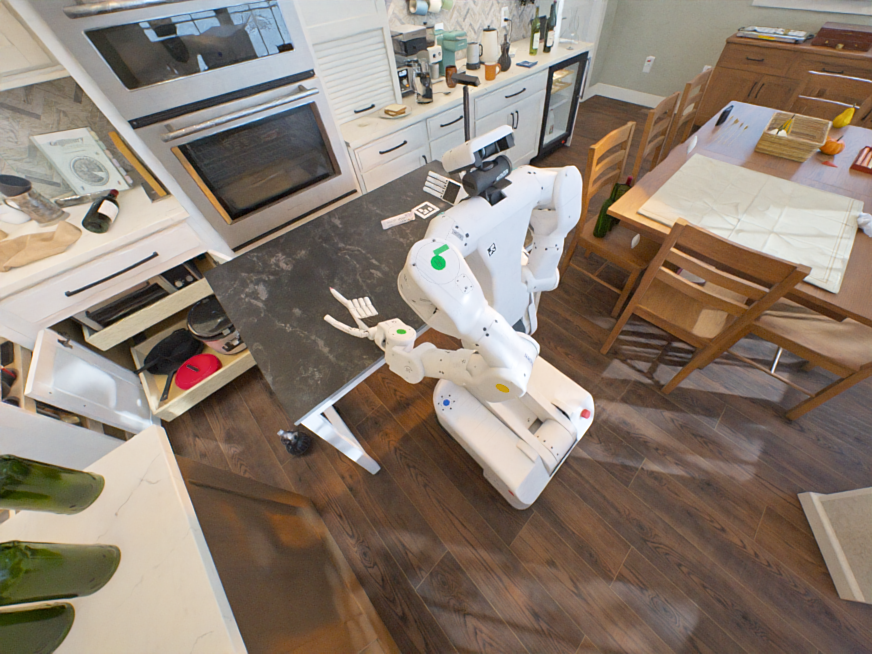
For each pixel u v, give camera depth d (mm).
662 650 1102
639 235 1684
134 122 1127
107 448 1285
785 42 2814
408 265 544
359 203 1512
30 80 1097
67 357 1279
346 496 1446
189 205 1393
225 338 1594
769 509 1347
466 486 1452
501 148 633
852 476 1409
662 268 1310
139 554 600
